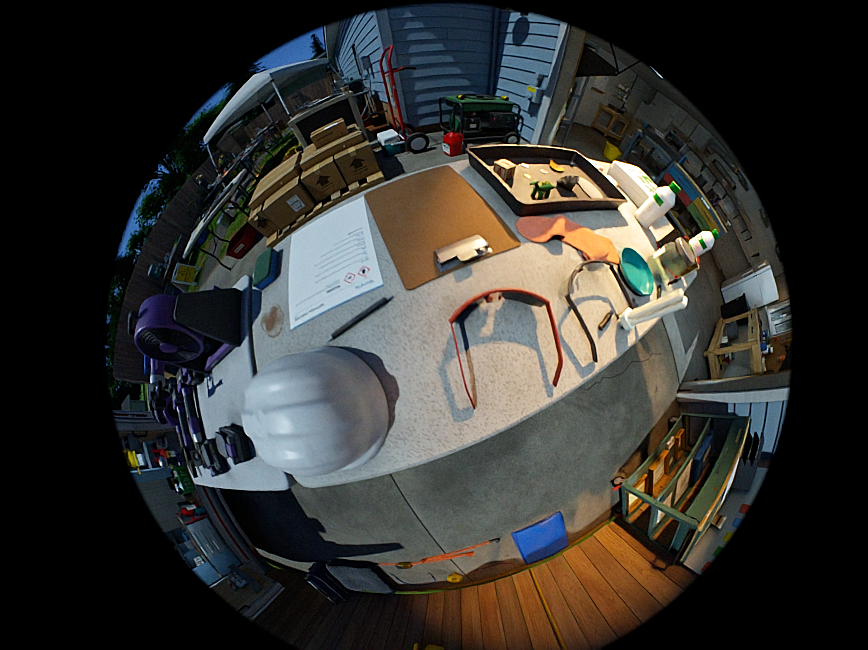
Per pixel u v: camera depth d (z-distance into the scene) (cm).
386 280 31.6
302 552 75.8
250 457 25.8
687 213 137.0
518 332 29.5
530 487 89.6
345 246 33.2
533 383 28.2
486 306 30.3
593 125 166.8
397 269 31.5
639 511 62.1
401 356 29.4
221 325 25.1
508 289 26.1
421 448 27.1
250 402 15.7
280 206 90.7
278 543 75.0
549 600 33.5
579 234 31.9
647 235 33.2
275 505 85.8
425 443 27.2
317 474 17.9
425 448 27.1
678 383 92.8
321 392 18.7
